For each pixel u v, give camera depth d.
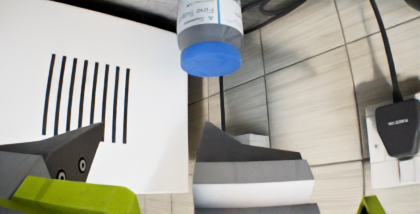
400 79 0.266
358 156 0.300
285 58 0.415
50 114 0.309
